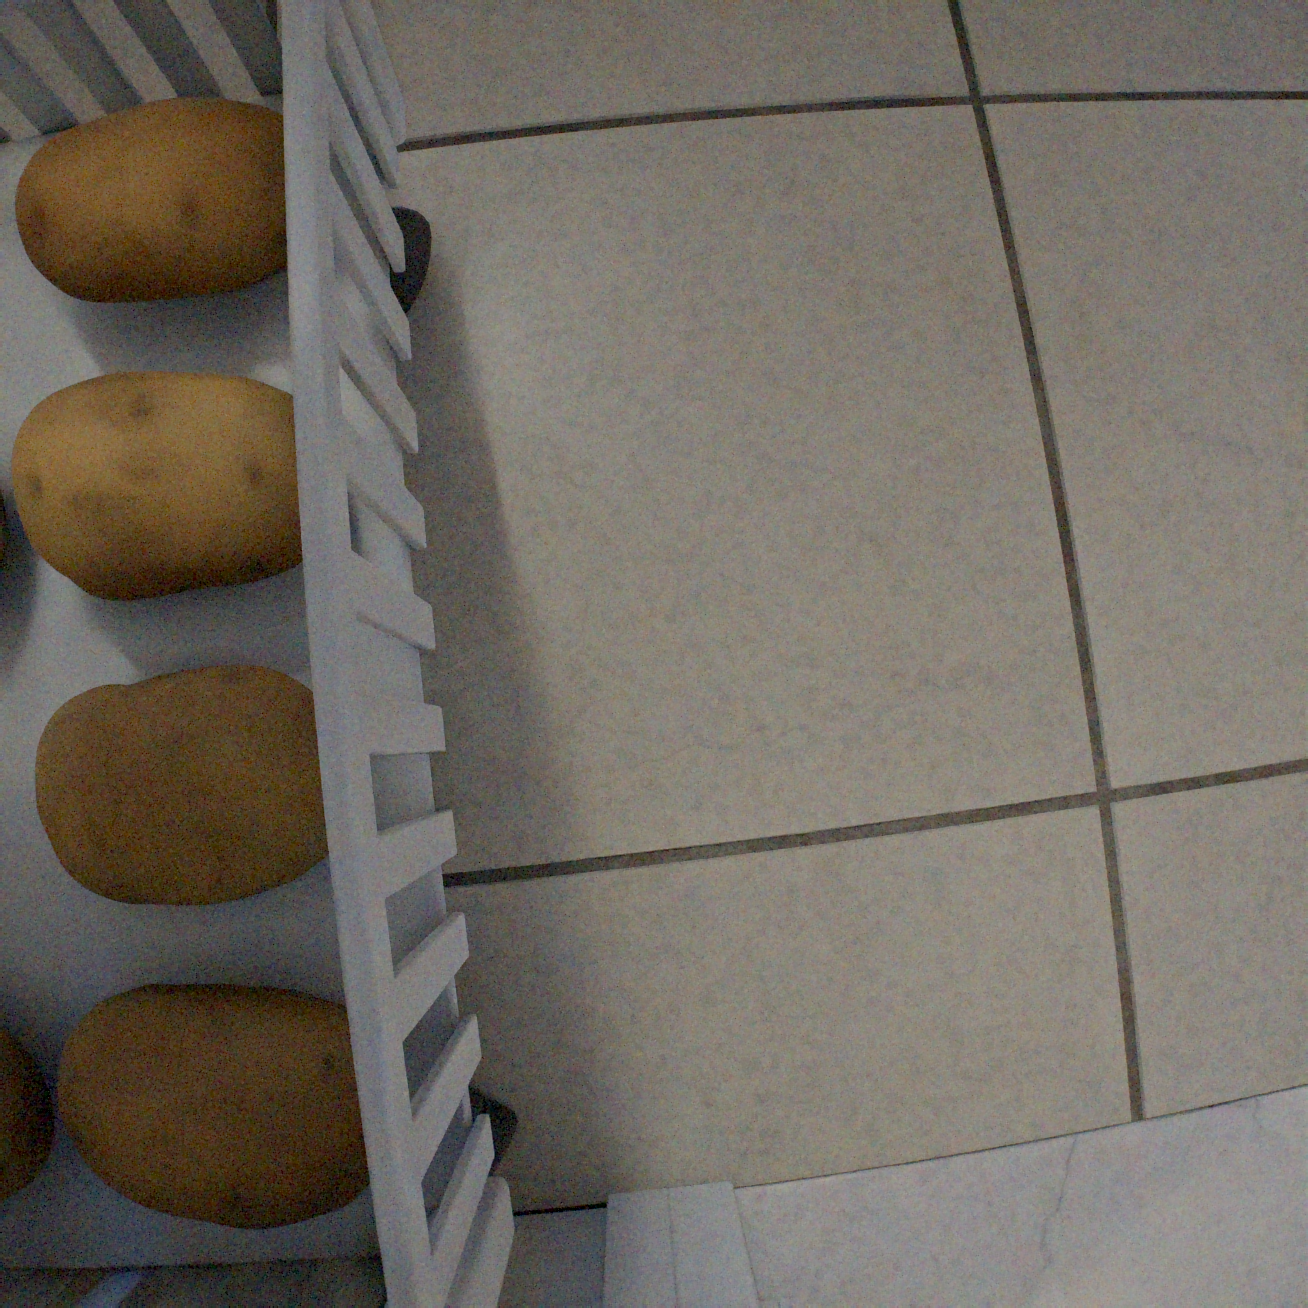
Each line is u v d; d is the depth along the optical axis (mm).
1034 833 378
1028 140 409
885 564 388
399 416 287
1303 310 403
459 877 376
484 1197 287
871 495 391
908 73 411
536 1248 332
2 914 291
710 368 396
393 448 308
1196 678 385
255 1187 238
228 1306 302
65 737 251
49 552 265
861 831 379
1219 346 400
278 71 312
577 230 401
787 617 386
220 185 268
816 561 388
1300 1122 367
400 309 304
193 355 310
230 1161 237
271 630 301
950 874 376
